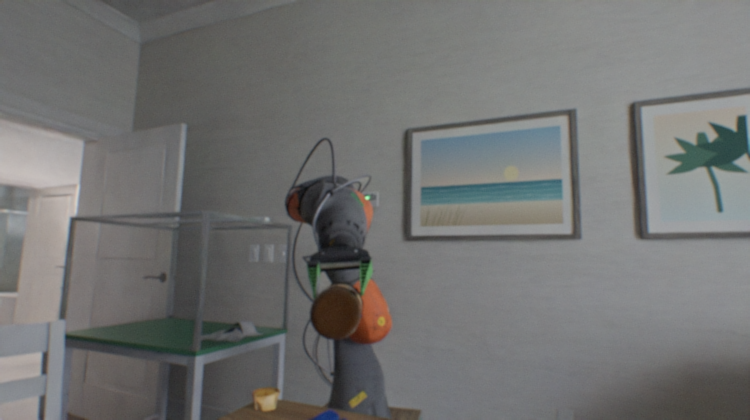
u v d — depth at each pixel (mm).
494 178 2105
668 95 1860
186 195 2962
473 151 2165
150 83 3262
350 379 1238
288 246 2123
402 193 2309
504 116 2138
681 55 1859
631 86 1923
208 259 2808
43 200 5196
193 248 2874
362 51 2526
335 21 2632
